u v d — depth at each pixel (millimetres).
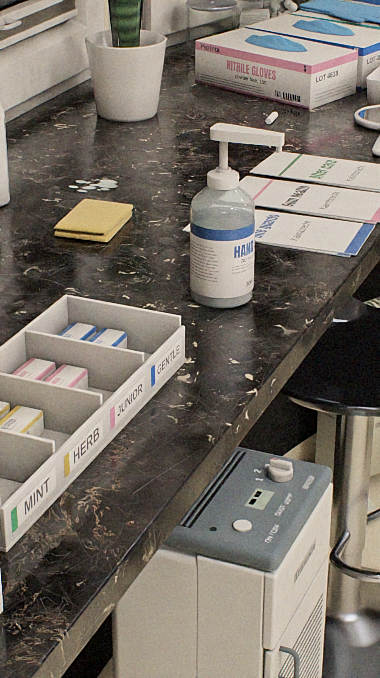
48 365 1223
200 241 1369
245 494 1912
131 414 1182
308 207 1662
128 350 1198
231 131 1328
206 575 1832
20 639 910
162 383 1240
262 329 1352
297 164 1813
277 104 2086
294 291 1438
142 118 2004
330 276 1475
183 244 1559
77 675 2159
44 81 2037
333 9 2345
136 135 1939
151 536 1042
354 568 2270
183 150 1877
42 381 1144
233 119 2013
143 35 2035
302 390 2166
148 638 1926
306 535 1899
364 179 1758
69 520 1041
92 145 1896
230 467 1974
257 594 1810
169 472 1105
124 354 1200
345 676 2358
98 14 2166
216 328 1354
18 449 1069
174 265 1502
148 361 1200
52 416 1152
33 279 1465
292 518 1857
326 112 2047
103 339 1272
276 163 1816
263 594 1808
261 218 1627
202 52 2171
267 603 1809
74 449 1081
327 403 2087
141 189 1730
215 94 2137
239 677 1886
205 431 1166
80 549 1006
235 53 2124
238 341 1327
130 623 1928
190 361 1288
